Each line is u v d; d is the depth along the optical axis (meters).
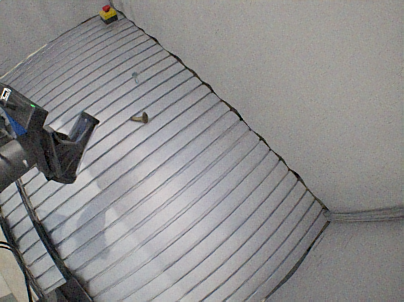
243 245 0.460
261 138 0.777
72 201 0.485
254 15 0.331
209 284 0.413
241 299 0.393
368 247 0.266
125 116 0.603
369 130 0.260
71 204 0.481
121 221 0.475
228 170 0.559
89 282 0.402
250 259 0.443
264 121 0.527
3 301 0.627
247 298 0.398
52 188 0.494
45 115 0.197
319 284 0.308
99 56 0.710
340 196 0.421
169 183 0.525
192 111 0.620
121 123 0.593
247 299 0.394
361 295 0.187
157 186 0.520
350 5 0.176
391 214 0.253
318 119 0.360
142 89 0.648
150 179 0.527
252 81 0.479
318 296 0.275
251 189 0.527
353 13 0.180
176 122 0.602
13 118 0.180
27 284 0.230
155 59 0.707
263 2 0.296
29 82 0.659
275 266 0.432
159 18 0.608
